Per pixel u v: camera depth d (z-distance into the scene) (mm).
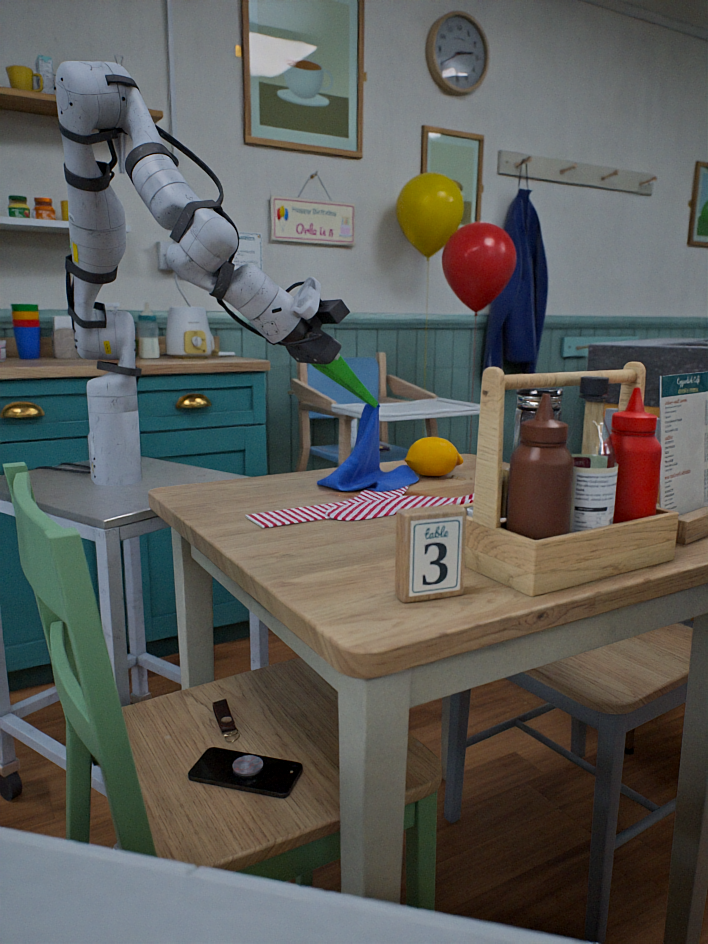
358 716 691
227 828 831
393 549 904
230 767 932
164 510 1106
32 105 2013
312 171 2566
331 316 1097
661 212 3517
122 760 700
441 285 2941
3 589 1896
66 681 821
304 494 1178
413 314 2887
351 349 2784
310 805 871
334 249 2667
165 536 2094
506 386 775
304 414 2526
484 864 1383
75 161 1118
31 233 2154
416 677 726
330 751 980
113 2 2149
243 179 2446
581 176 3185
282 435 2704
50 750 1392
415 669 723
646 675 1196
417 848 941
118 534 1177
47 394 1853
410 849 956
